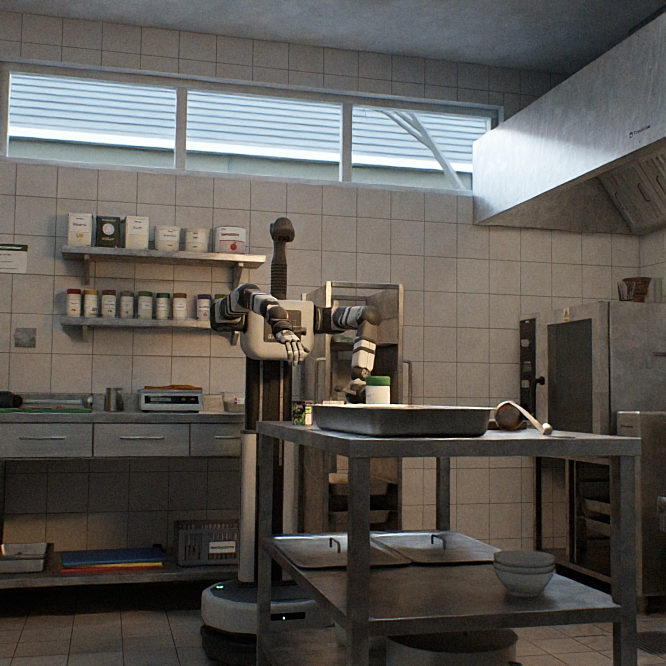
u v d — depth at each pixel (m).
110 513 4.504
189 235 4.507
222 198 4.754
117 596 4.304
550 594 2.118
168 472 4.591
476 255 5.108
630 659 2.002
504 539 5.039
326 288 4.227
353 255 4.920
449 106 5.201
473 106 5.217
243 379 4.720
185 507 4.601
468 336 5.063
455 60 5.133
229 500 4.660
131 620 3.854
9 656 3.311
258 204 4.802
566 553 4.659
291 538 2.874
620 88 3.647
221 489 4.653
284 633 2.931
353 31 4.740
